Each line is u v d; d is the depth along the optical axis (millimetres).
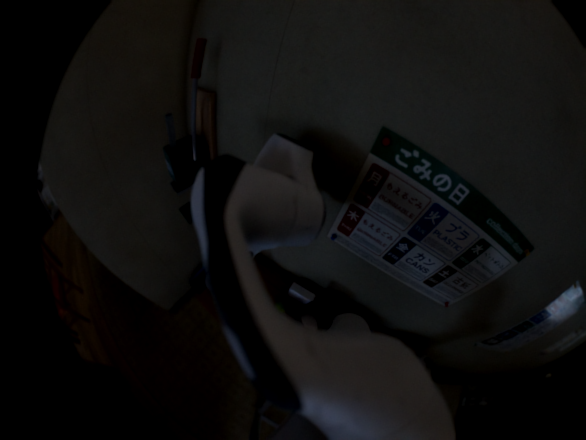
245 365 71
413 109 219
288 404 54
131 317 560
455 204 253
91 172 186
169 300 782
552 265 162
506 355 357
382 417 50
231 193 142
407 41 167
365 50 200
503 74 120
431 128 220
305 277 638
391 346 100
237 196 145
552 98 79
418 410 51
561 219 131
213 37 279
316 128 309
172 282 787
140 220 477
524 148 149
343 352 86
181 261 831
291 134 340
